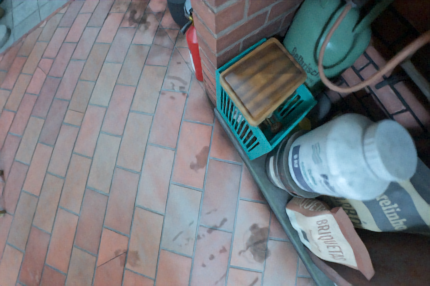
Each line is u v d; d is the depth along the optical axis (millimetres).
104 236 701
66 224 712
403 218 304
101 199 743
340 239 368
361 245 322
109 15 1048
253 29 431
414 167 181
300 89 477
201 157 785
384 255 335
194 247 695
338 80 648
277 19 467
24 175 776
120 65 928
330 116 738
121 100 869
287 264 663
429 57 273
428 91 266
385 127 195
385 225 338
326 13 334
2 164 794
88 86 902
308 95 457
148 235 704
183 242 697
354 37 324
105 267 667
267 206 727
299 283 641
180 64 911
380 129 195
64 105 878
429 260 258
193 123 824
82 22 1047
